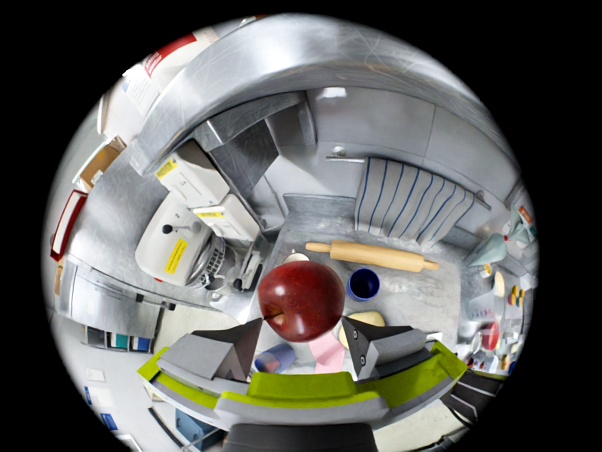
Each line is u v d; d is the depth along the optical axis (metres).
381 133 0.198
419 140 0.155
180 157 0.083
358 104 0.154
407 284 0.342
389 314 0.328
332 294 0.095
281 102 0.117
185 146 0.081
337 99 0.161
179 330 1.551
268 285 0.101
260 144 0.279
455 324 0.216
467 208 0.157
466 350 0.151
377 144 0.231
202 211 0.175
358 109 0.167
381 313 0.338
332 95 0.154
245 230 0.202
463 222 0.239
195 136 0.073
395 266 0.334
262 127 0.259
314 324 0.087
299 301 0.088
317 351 0.343
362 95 0.128
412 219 0.318
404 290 0.339
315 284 0.093
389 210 0.357
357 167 0.325
